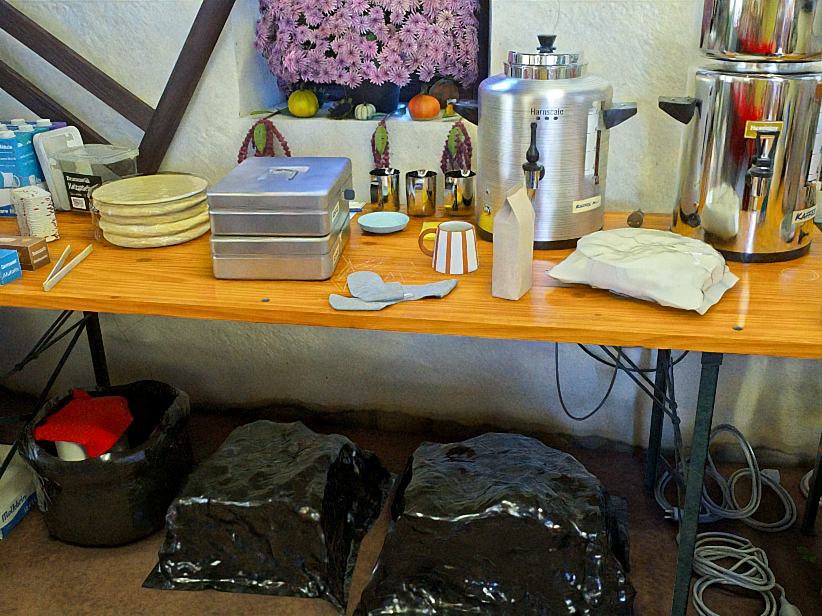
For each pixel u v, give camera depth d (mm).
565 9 1954
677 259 1448
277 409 2591
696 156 1638
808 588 1874
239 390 2594
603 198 1775
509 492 1761
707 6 1543
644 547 2015
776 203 1588
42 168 2048
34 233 1833
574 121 1633
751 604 1832
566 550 1754
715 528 2075
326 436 2162
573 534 1732
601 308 1449
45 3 2207
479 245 1777
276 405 2586
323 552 1847
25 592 1920
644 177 2072
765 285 1531
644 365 2279
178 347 2572
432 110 2123
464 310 1455
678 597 1590
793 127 1529
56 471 1936
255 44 2143
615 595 1738
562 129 1634
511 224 1438
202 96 2227
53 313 2616
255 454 2057
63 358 2279
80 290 1586
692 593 1868
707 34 1554
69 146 2109
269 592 1899
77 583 1944
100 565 2000
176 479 2125
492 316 1428
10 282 1635
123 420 2147
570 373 2335
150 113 2178
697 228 1675
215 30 2043
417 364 2420
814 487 1978
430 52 2027
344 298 1493
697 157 1636
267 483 1914
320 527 1839
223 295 1546
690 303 1380
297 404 2567
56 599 1896
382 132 2117
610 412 2358
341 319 1458
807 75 1496
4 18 2098
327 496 1918
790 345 1313
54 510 2009
